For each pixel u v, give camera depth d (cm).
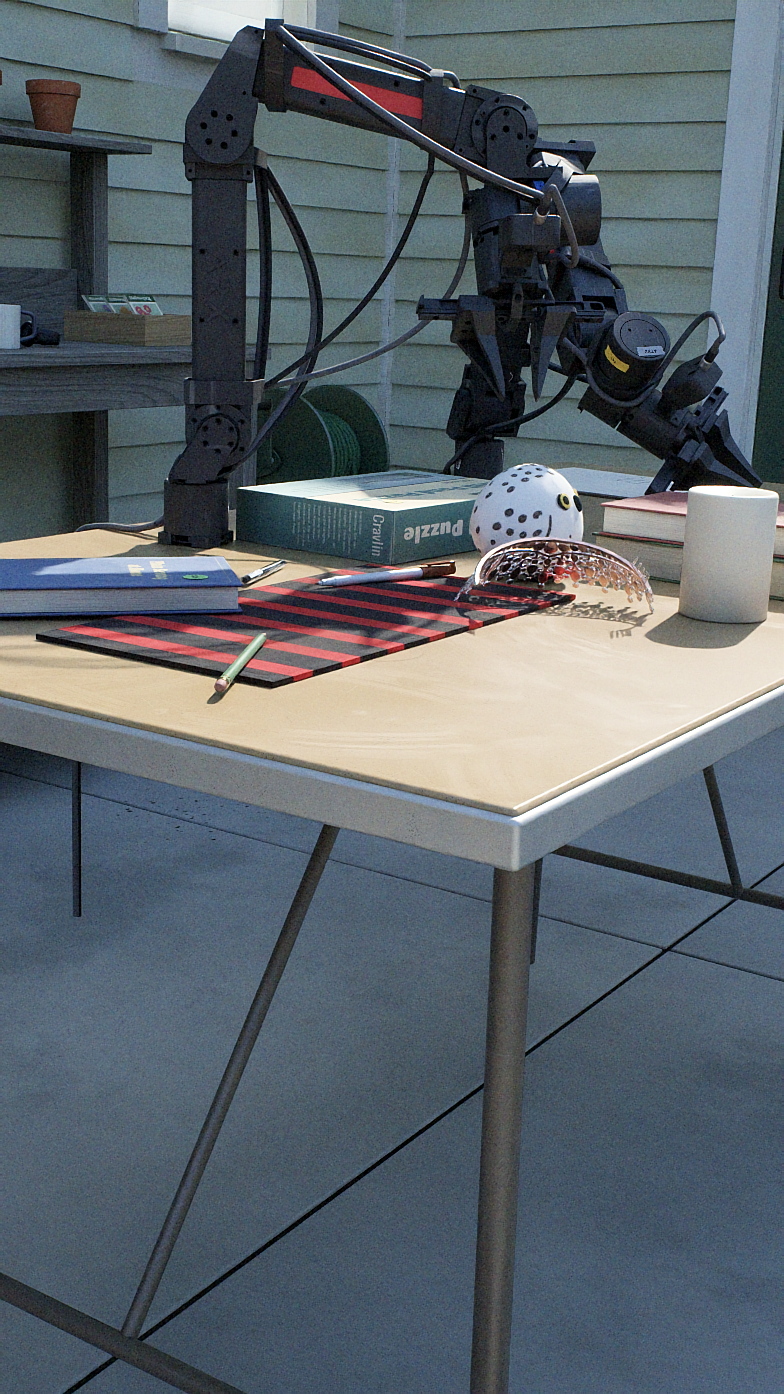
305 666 107.9
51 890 271.8
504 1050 101.3
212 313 150.0
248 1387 153.0
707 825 318.2
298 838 301.5
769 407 414.6
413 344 467.2
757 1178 192.5
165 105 381.4
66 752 97.8
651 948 258.0
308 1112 203.3
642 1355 159.8
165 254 389.9
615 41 418.1
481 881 283.7
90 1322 127.3
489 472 205.5
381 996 236.8
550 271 178.3
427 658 113.5
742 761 362.5
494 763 89.4
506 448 456.5
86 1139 195.0
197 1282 168.4
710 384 163.6
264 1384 153.5
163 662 108.3
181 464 152.0
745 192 405.8
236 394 151.6
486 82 440.0
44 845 292.7
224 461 152.2
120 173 372.4
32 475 365.9
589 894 279.7
